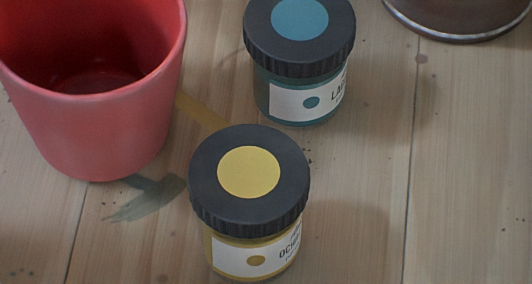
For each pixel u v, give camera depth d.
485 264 0.752
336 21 0.764
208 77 0.826
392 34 0.848
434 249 0.757
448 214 0.770
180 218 0.767
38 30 0.777
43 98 0.699
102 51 0.808
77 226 0.764
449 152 0.796
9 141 0.797
